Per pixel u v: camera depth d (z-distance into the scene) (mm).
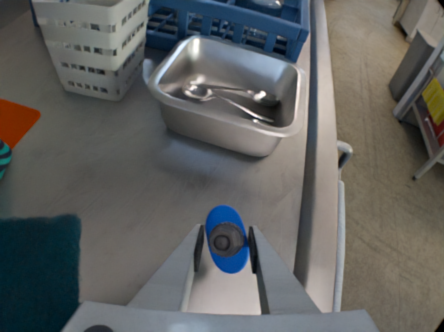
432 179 1592
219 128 298
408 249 1244
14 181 264
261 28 376
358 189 1438
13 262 204
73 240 237
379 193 1444
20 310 182
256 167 324
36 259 215
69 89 354
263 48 402
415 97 1720
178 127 317
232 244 104
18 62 386
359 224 1300
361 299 1064
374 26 3218
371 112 1912
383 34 3099
